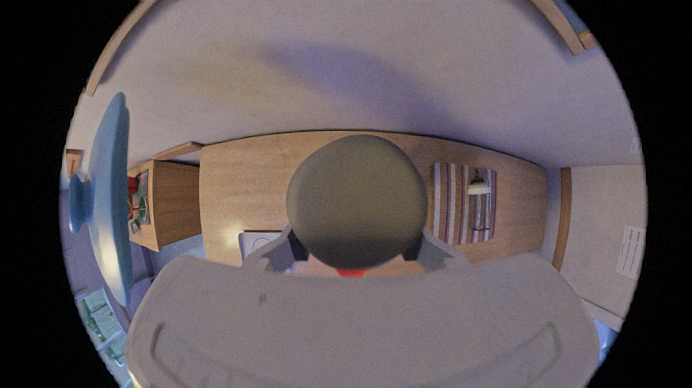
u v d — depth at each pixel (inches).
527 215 18.22
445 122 12.92
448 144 16.40
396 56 5.86
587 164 7.87
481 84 6.33
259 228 15.79
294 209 2.66
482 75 5.53
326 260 2.89
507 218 17.80
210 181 14.96
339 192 2.68
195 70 4.07
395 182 2.66
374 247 2.87
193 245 43.56
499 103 7.47
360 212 2.75
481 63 4.68
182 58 2.80
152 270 41.75
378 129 16.43
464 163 16.69
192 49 2.70
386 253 2.88
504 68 4.22
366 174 2.65
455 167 16.44
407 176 2.62
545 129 7.59
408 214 2.73
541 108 5.45
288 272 15.64
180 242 42.94
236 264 15.87
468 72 5.74
